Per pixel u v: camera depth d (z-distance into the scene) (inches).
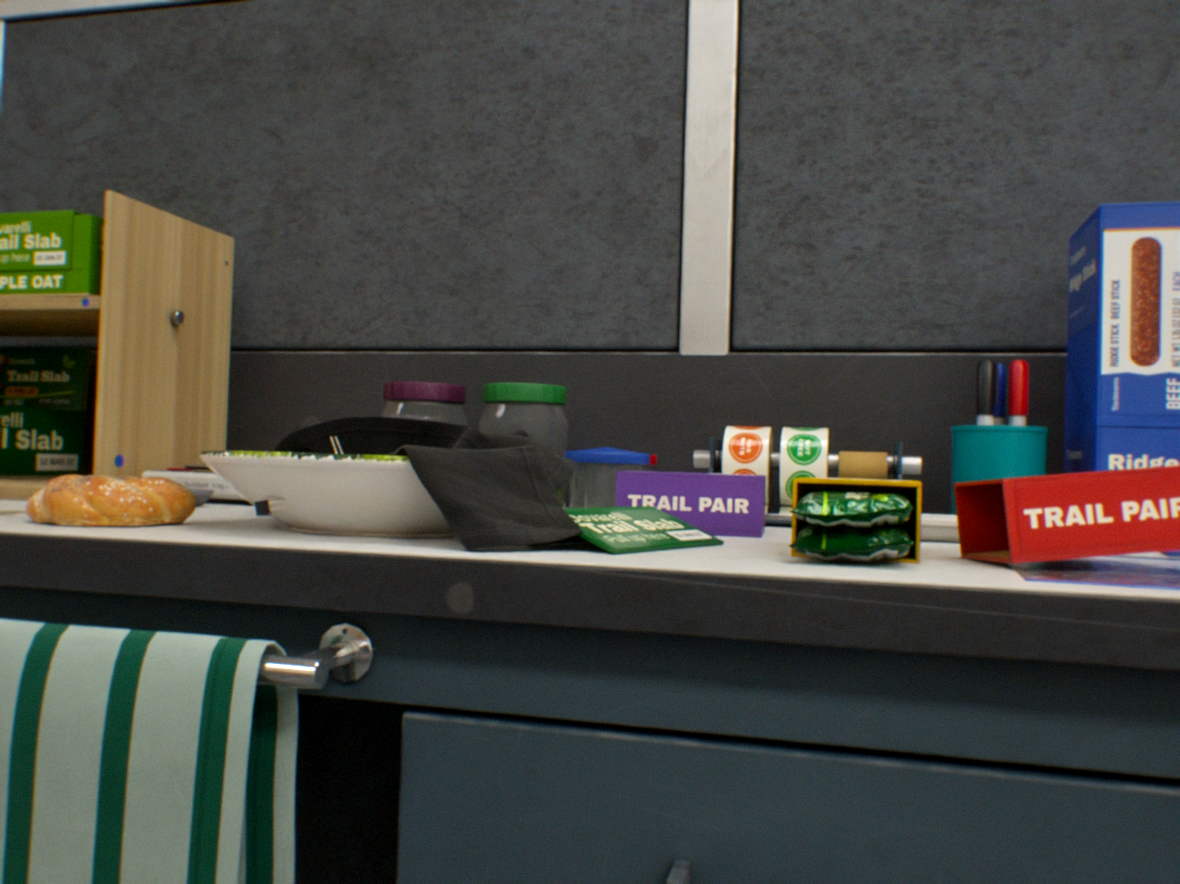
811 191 38.31
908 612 16.50
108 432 35.73
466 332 41.58
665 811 18.55
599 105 40.50
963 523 21.48
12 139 47.59
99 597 21.73
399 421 23.42
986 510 21.51
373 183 42.86
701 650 18.49
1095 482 19.11
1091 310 30.61
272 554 19.42
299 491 21.18
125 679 18.34
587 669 19.01
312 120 43.68
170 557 19.98
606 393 39.90
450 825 19.58
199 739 17.83
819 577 16.93
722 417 38.73
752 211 38.84
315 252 43.43
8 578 20.91
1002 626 16.14
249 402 43.84
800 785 17.97
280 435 43.41
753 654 18.26
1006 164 36.61
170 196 45.33
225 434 42.59
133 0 46.04
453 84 42.11
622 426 39.69
